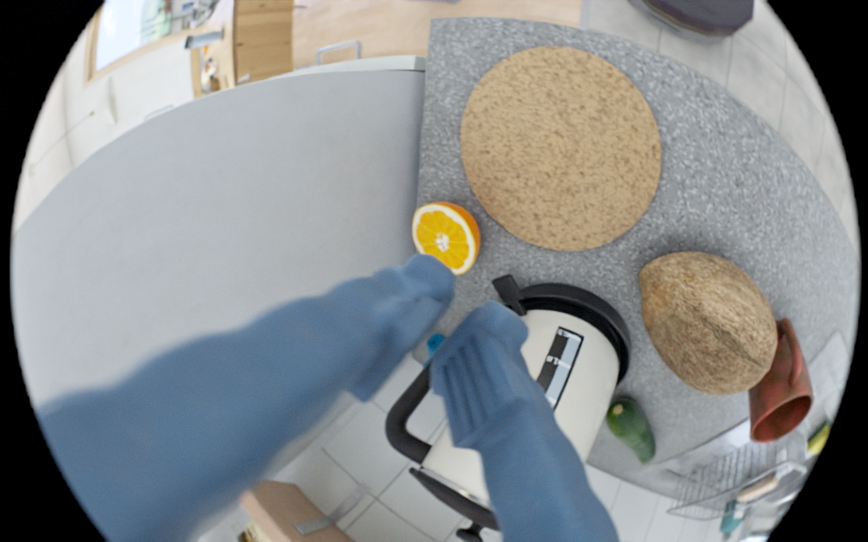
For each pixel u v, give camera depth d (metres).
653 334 0.138
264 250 0.192
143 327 0.105
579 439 0.149
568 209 0.196
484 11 0.712
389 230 0.333
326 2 1.017
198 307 0.151
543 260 0.247
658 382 0.213
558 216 0.206
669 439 0.226
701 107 0.088
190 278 0.138
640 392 0.236
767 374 0.071
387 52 1.079
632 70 0.110
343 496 0.330
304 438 0.374
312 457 0.376
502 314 0.075
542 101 0.161
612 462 0.334
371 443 0.419
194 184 0.116
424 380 0.273
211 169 0.123
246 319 0.200
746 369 0.067
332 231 0.251
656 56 0.090
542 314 0.234
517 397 0.052
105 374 0.068
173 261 0.121
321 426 0.410
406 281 0.071
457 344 0.081
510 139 0.195
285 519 0.181
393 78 0.210
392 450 0.414
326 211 0.233
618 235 0.178
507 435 0.053
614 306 0.218
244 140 0.134
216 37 0.646
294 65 1.532
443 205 0.238
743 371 0.069
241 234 0.166
